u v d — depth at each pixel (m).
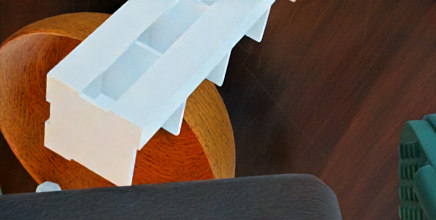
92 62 0.247
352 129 0.385
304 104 0.391
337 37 0.359
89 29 0.356
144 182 0.441
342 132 0.390
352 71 0.366
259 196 0.068
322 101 0.384
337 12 0.351
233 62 0.398
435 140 0.150
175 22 0.282
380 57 0.354
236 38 0.272
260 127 0.414
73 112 0.246
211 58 0.259
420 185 0.139
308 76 0.380
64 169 0.442
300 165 0.416
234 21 0.267
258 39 0.305
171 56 0.254
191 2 0.273
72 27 0.358
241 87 0.405
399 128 0.371
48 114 0.437
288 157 0.417
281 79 0.389
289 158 0.417
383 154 0.385
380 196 0.402
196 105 0.355
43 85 0.428
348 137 0.389
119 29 0.257
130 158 0.246
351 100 0.376
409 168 0.158
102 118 0.241
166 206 0.067
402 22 0.338
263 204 0.067
